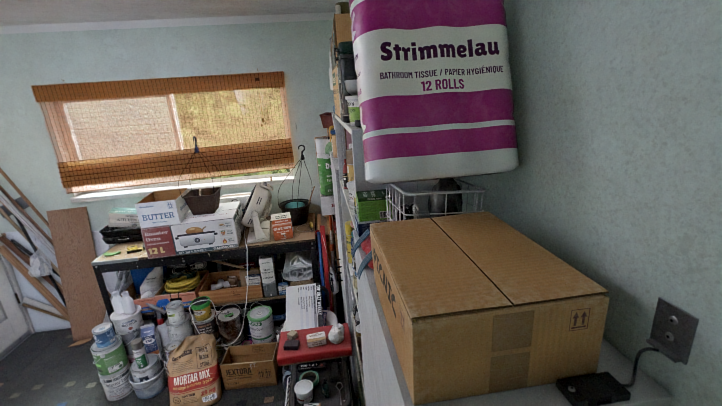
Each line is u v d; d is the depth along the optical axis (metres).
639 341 0.447
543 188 0.611
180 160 2.798
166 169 2.799
